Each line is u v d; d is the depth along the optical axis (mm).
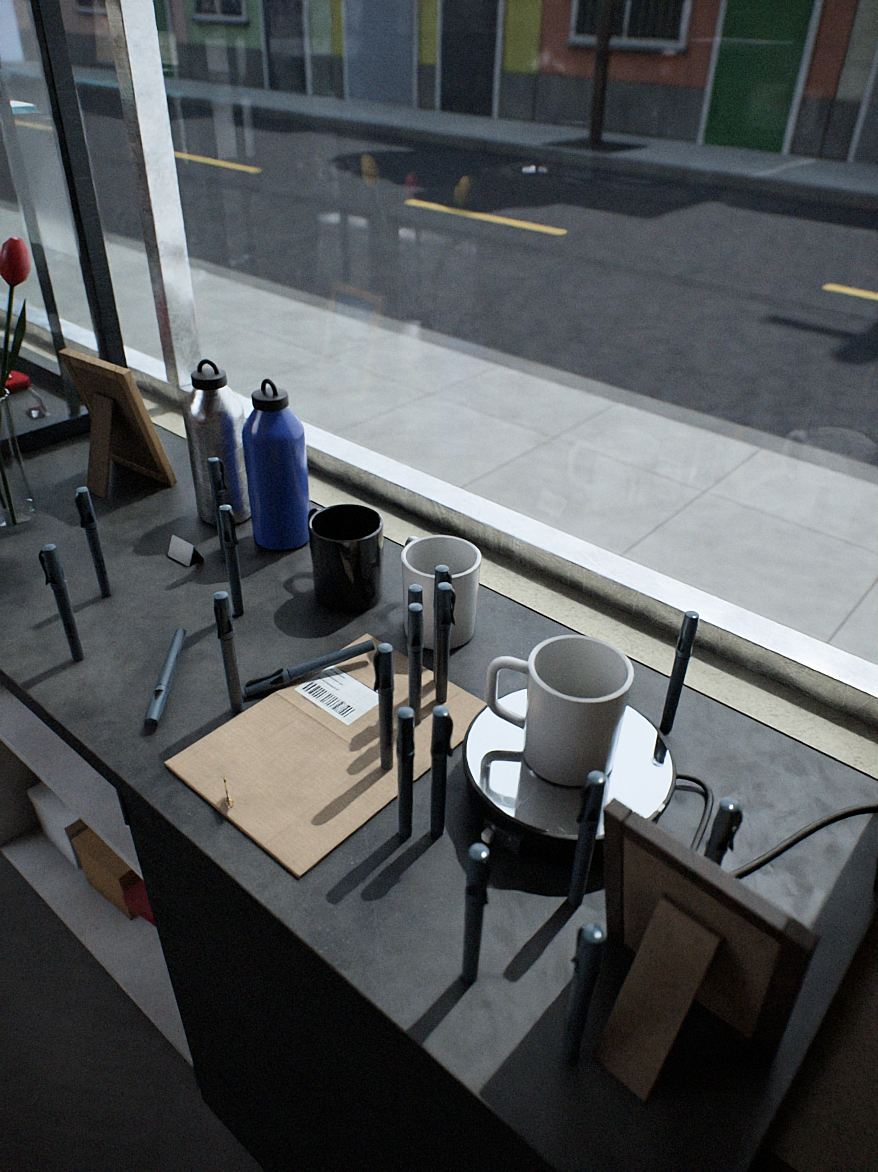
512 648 911
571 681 729
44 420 1284
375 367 3679
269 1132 994
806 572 2430
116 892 1348
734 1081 550
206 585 992
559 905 654
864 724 829
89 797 1143
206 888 772
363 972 604
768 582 2382
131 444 1175
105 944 1333
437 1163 677
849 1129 985
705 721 826
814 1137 1031
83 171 1169
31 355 1508
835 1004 918
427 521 1128
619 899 571
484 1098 537
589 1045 566
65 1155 1169
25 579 993
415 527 1114
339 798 729
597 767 686
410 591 753
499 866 682
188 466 1239
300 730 795
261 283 4693
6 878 1528
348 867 677
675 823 722
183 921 865
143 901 1273
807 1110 1019
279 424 973
